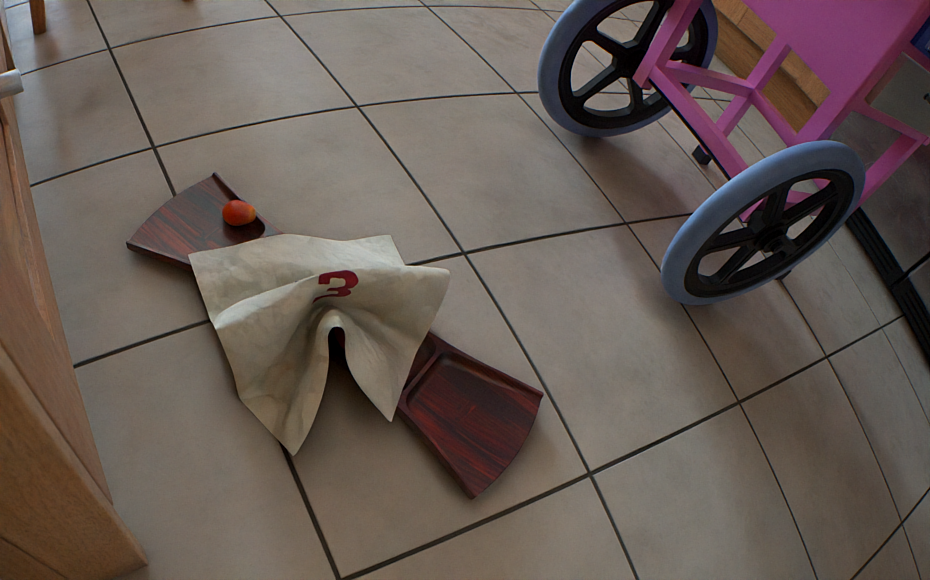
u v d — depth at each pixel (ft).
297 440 2.003
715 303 2.493
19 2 3.060
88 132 2.585
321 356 1.903
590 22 1.982
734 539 2.106
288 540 2.022
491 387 2.196
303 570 1.994
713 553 2.082
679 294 2.277
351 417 2.165
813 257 2.745
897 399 2.465
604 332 2.363
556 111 2.560
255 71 2.783
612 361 2.320
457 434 2.129
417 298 2.050
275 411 2.143
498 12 3.232
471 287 2.379
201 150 2.555
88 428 1.544
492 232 2.488
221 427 2.130
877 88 1.072
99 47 2.842
